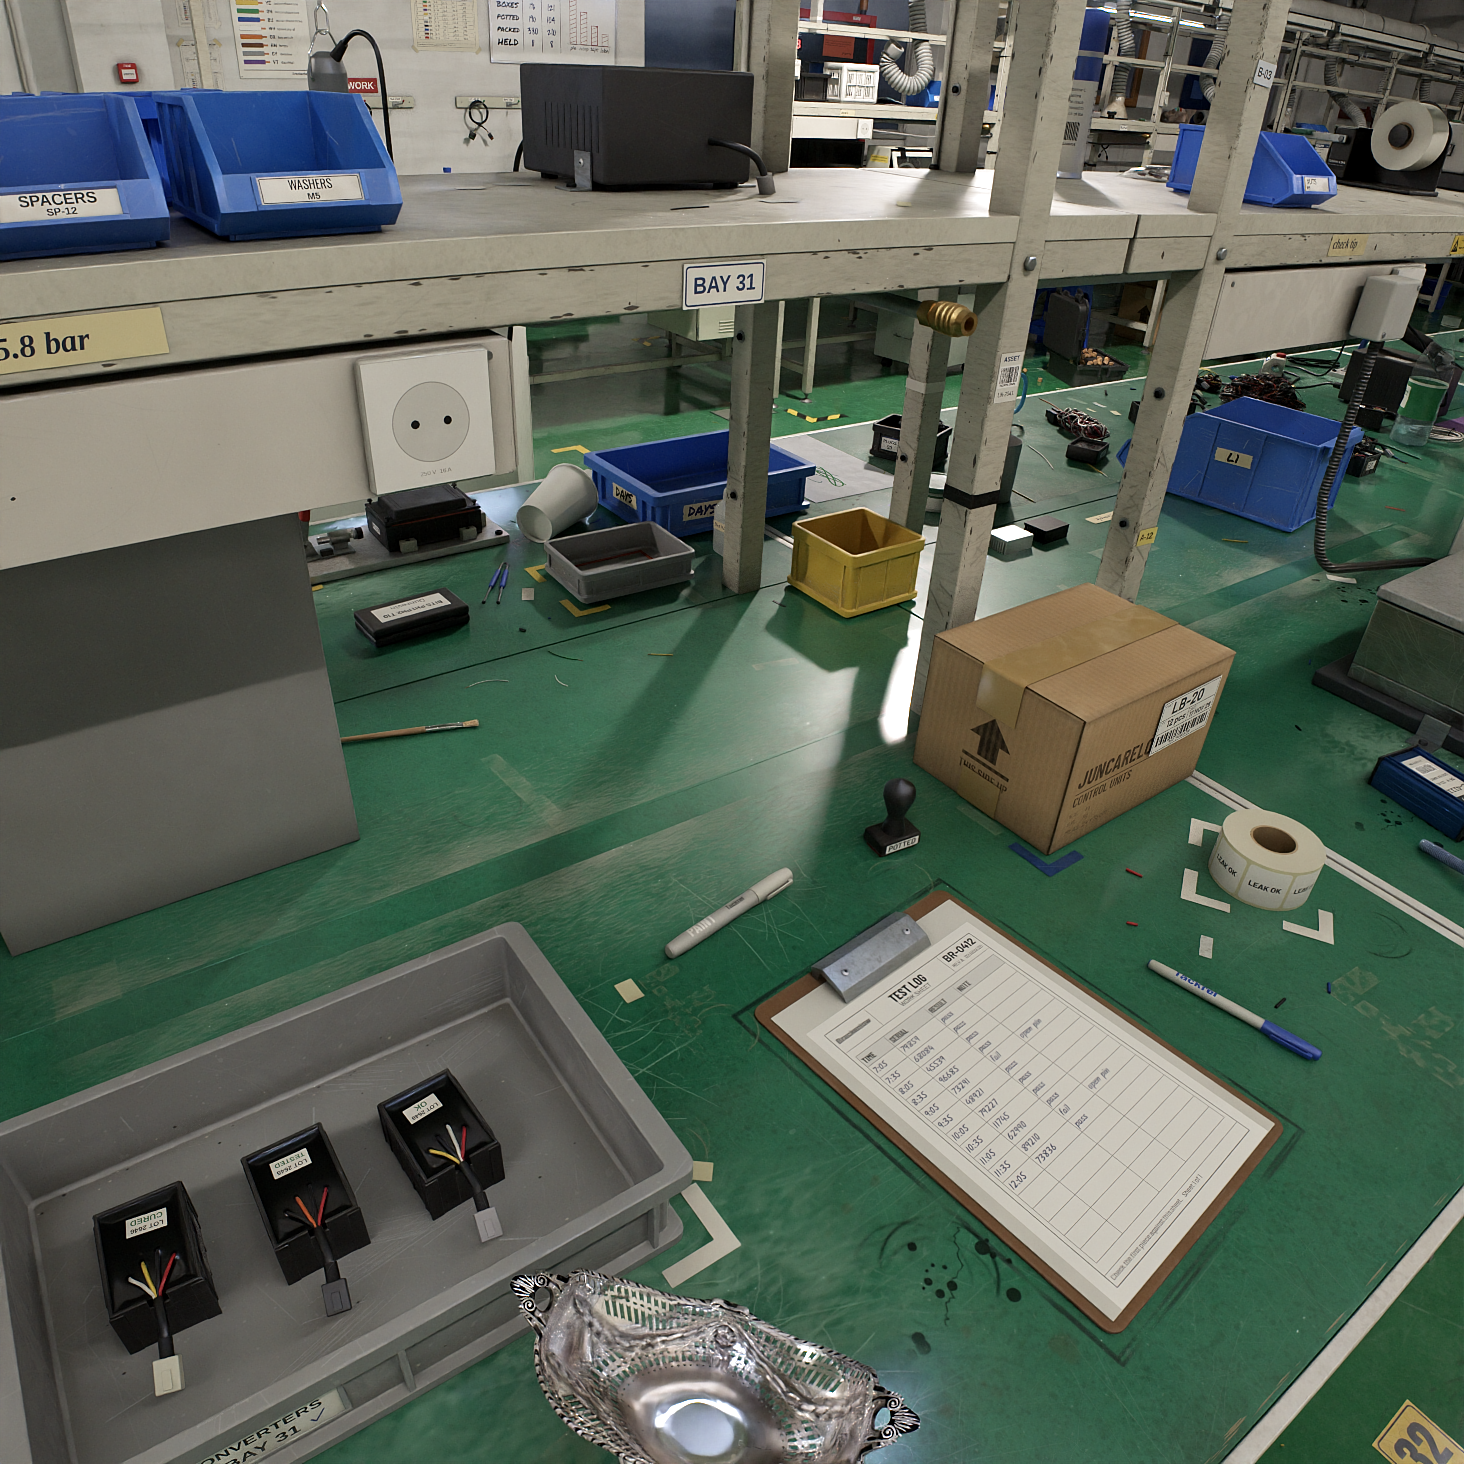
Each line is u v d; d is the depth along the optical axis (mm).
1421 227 1238
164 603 721
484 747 1049
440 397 628
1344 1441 1226
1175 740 985
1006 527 1561
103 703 729
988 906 880
